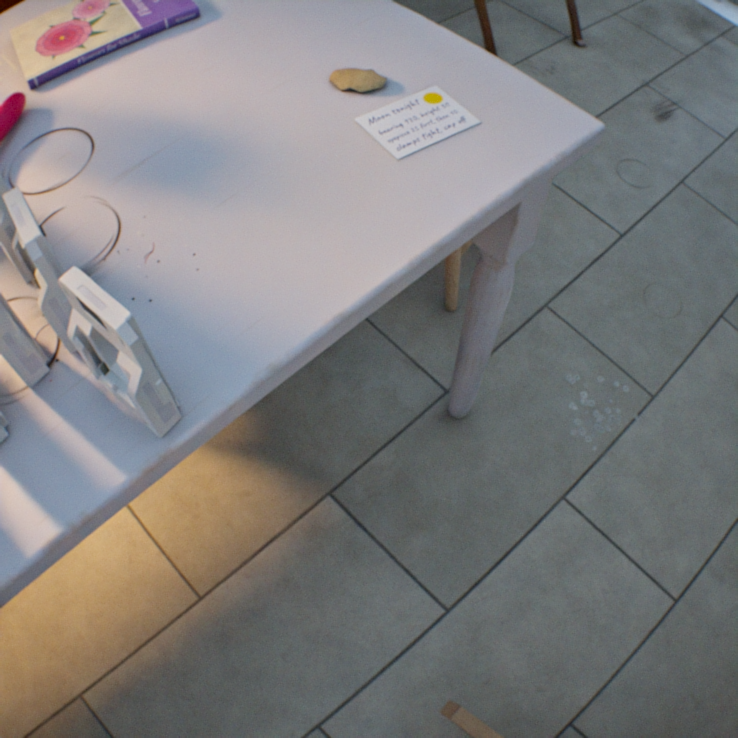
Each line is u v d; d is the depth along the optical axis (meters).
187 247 0.585
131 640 1.077
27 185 0.627
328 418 1.296
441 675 1.068
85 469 0.483
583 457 1.265
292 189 0.619
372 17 0.769
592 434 1.288
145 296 0.559
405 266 0.579
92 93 0.699
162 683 1.043
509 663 1.078
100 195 0.617
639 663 1.071
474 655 1.085
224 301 0.558
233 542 1.174
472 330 1.020
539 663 1.077
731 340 1.401
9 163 0.645
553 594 1.137
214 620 1.104
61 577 1.124
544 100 0.695
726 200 1.614
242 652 1.079
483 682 1.061
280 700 1.040
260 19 0.767
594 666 1.071
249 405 0.538
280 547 1.173
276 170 0.632
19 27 0.763
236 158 0.640
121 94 0.695
